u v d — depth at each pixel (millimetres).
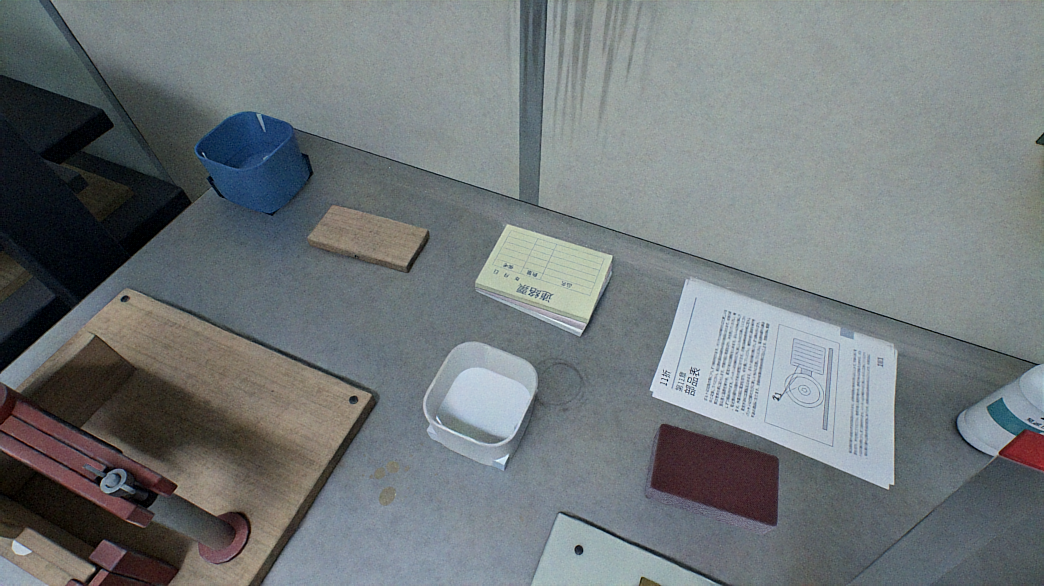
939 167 537
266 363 617
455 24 639
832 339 673
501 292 674
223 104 949
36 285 842
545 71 637
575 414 610
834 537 537
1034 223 541
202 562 495
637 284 721
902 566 361
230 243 755
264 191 754
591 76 618
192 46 866
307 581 508
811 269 696
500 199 813
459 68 685
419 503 551
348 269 730
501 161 777
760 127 581
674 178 677
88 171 997
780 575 516
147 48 918
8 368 636
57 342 658
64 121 816
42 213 723
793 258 695
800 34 499
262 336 666
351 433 579
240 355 623
